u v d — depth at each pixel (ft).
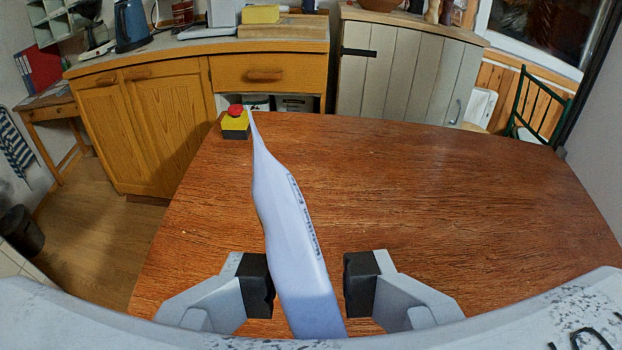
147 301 1.177
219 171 1.979
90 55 2.599
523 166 2.219
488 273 1.386
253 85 2.813
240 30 2.456
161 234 1.523
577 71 3.535
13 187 3.147
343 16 2.643
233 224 1.634
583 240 1.492
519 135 4.164
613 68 1.440
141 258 3.696
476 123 4.527
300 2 3.609
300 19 2.651
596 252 1.378
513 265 1.409
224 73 2.708
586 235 1.528
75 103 3.088
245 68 2.673
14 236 2.634
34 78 3.090
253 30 2.456
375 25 2.722
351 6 3.034
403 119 3.586
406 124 2.584
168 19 3.674
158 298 1.205
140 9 2.430
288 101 3.639
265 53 2.559
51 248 3.392
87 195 4.546
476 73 2.971
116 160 3.640
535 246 1.505
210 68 2.661
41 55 3.107
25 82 3.107
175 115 3.079
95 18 2.627
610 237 1.474
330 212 1.744
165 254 1.421
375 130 2.465
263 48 2.459
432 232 1.638
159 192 4.104
